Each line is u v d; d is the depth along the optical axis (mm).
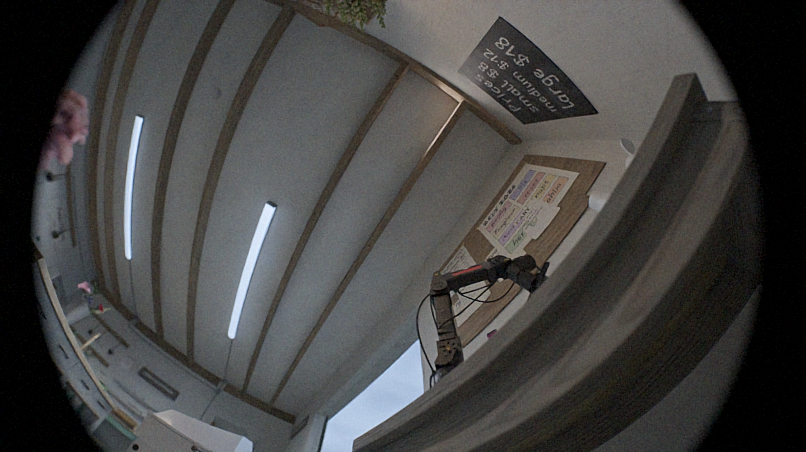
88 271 2448
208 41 1448
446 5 742
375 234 2119
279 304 2616
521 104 1203
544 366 240
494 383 293
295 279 2474
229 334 2795
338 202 2152
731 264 228
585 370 189
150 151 1882
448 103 1817
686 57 249
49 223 1415
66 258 1869
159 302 2706
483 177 2052
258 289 2543
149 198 2101
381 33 1349
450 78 1516
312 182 2081
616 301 198
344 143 1953
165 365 2824
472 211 1994
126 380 2089
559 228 948
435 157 1995
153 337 2986
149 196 2091
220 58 1583
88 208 1979
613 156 796
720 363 204
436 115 1859
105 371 1884
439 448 291
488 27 744
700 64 227
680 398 252
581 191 908
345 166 1941
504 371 292
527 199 1300
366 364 2252
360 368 2281
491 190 1857
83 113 111
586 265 235
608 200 237
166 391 2496
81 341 1799
